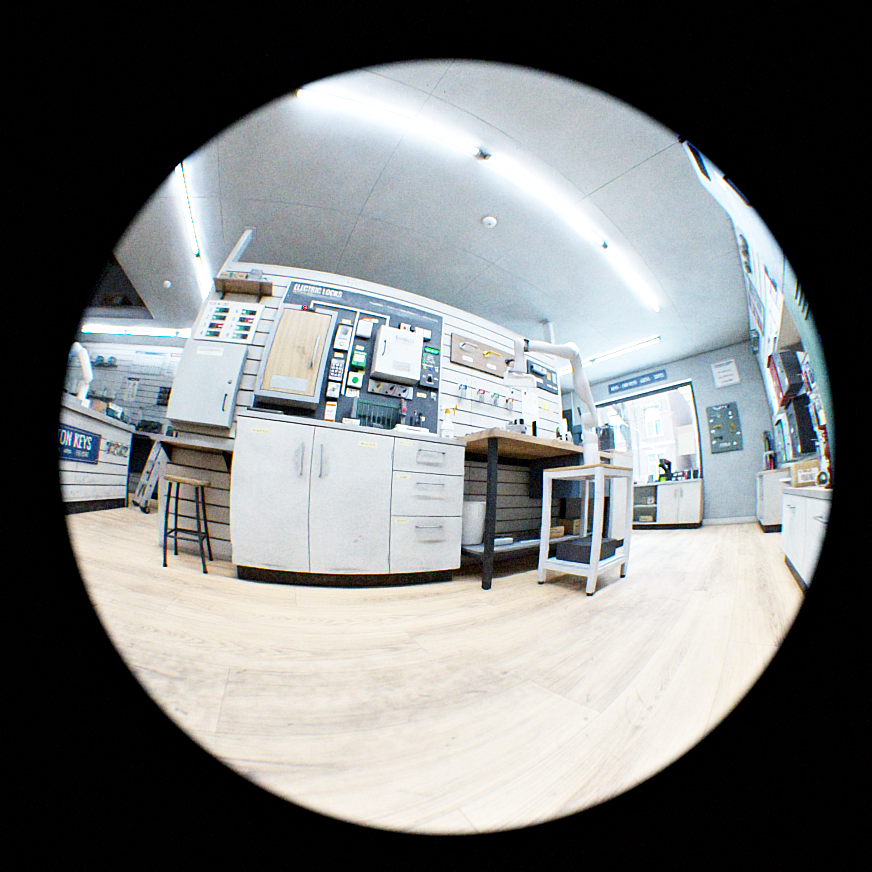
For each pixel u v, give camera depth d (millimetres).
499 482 2256
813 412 517
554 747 261
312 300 1600
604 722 294
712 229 912
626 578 1305
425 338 1982
